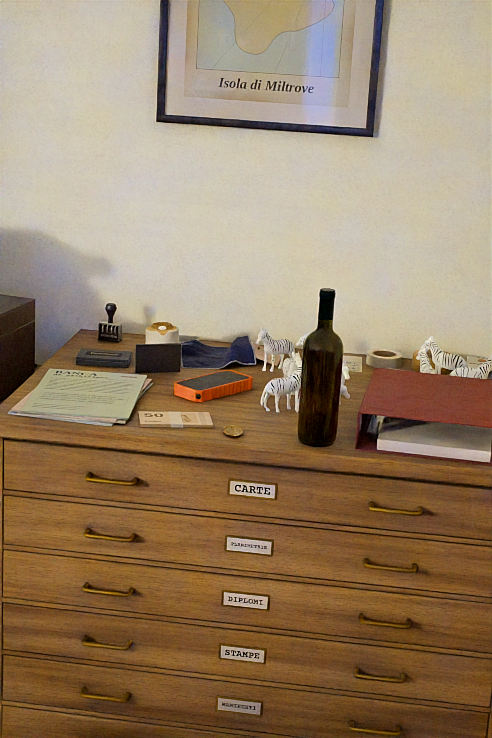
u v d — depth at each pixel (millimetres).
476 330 3136
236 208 3138
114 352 3002
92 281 3235
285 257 3153
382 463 2466
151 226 3178
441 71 2991
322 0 2972
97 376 2836
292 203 3117
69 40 3088
